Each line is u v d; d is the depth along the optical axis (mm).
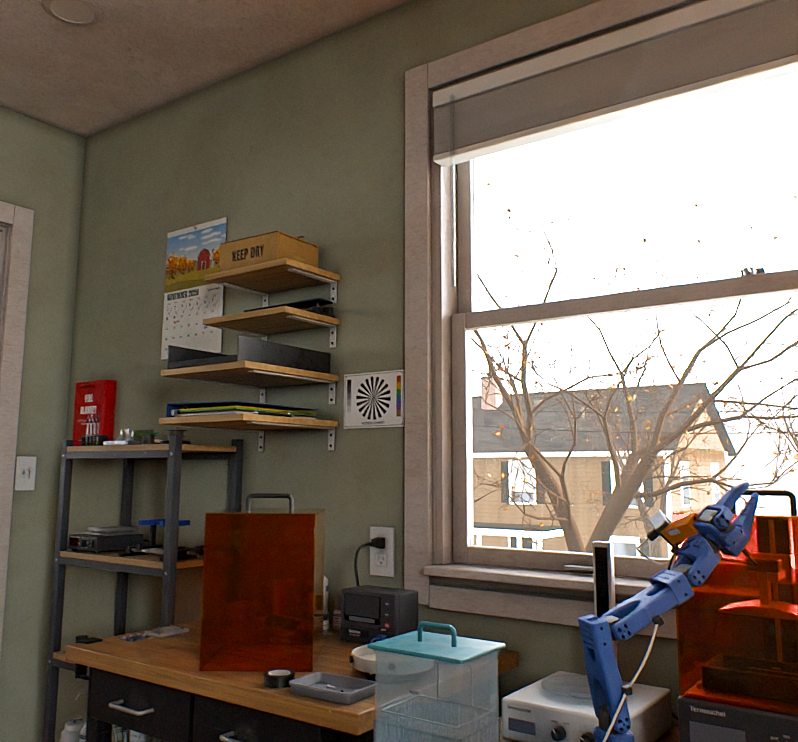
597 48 1672
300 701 1275
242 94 2418
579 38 1737
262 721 1333
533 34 1803
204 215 2455
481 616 1717
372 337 1995
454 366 1885
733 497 1126
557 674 1508
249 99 2395
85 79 2482
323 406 2064
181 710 1454
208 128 2496
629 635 1042
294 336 2158
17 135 2710
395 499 1891
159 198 2605
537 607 1626
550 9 1803
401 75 2045
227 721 1382
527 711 1320
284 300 2199
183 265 2478
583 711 1274
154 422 2475
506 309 1820
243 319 1995
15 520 2590
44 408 2705
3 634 2527
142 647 1653
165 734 1472
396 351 1944
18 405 2615
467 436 1846
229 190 2398
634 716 1259
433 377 1869
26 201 2716
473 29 1926
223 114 2460
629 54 1632
